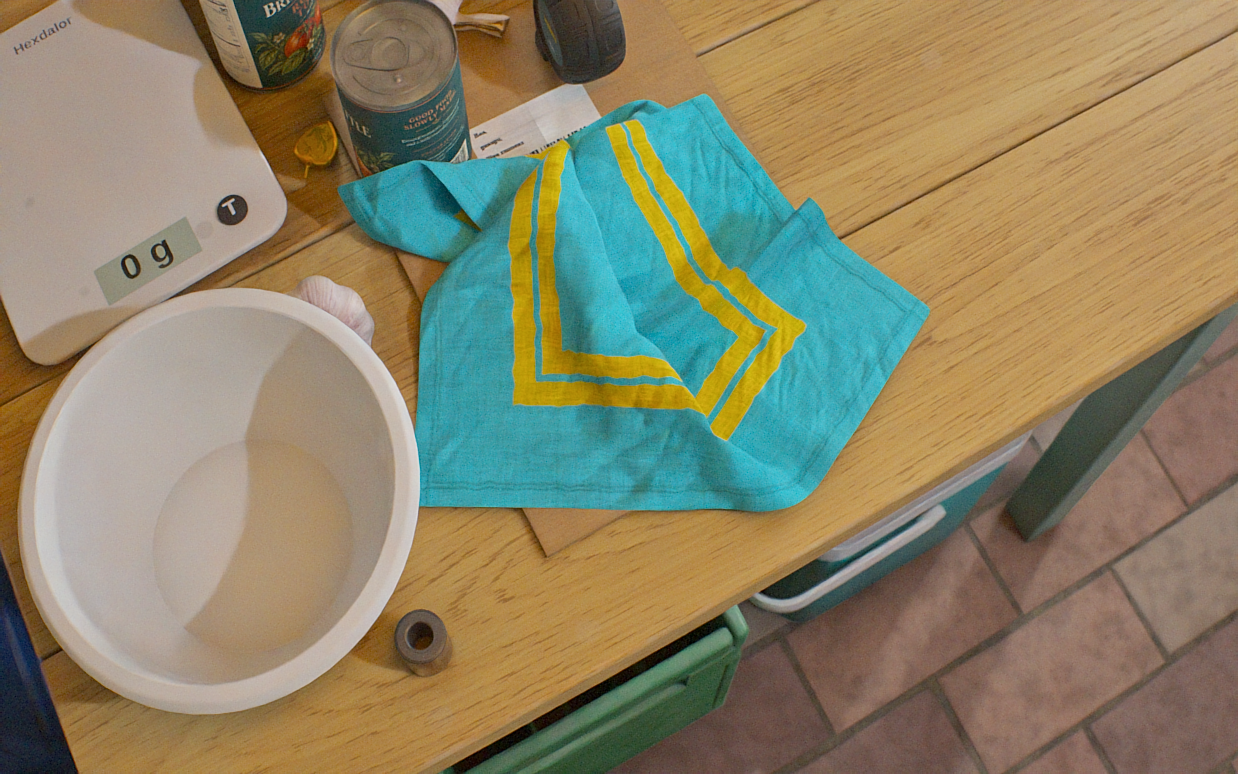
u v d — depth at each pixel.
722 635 1.195
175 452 0.727
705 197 0.788
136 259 0.762
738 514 0.732
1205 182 0.815
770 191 0.797
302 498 0.728
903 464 0.744
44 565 0.628
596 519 0.725
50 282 0.757
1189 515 1.579
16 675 1.138
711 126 0.810
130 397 0.694
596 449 0.737
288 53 0.797
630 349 0.724
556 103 0.820
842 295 0.774
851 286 0.777
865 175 0.811
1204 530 1.571
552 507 0.726
